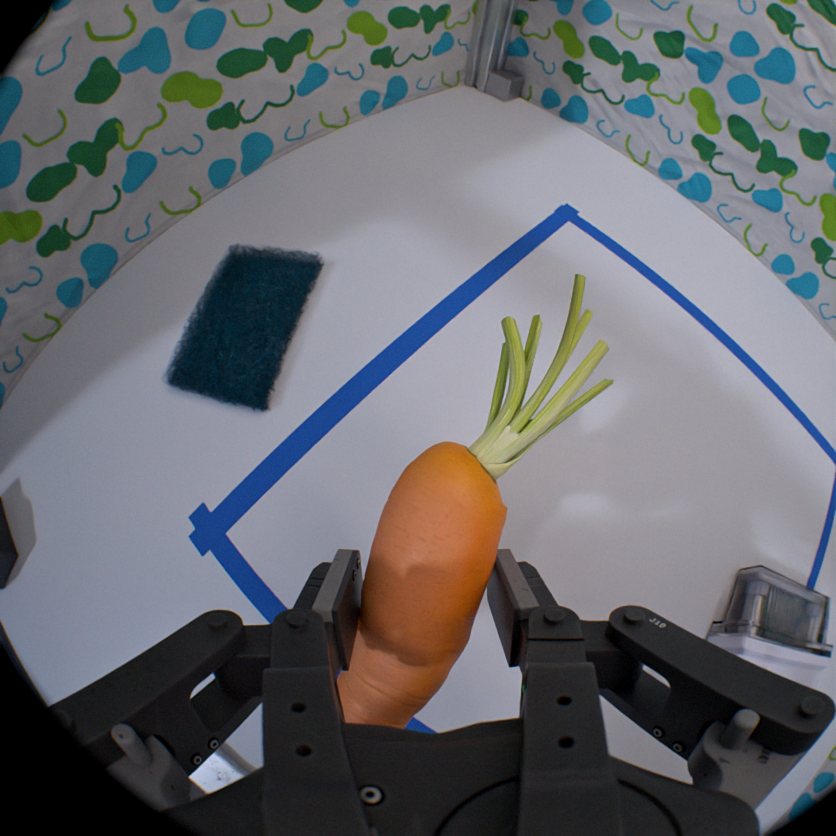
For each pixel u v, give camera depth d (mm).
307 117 308
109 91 123
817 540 221
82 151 134
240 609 152
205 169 254
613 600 189
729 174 336
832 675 153
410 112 385
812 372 309
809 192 273
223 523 173
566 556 199
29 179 101
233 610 151
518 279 285
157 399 195
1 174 71
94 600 118
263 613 155
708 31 230
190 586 150
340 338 239
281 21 198
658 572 200
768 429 264
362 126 359
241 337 227
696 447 245
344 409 219
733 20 202
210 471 185
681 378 270
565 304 282
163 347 211
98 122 132
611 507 217
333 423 214
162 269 239
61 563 118
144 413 188
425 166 335
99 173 161
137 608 130
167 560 152
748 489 235
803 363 312
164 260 243
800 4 136
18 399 153
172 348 213
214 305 221
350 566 92
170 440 186
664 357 276
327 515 189
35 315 160
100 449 167
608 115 389
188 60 163
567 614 72
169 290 232
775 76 217
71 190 144
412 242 286
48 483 140
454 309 263
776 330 323
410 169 330
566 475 223
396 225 292
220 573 159
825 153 231
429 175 329
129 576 138
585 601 188
